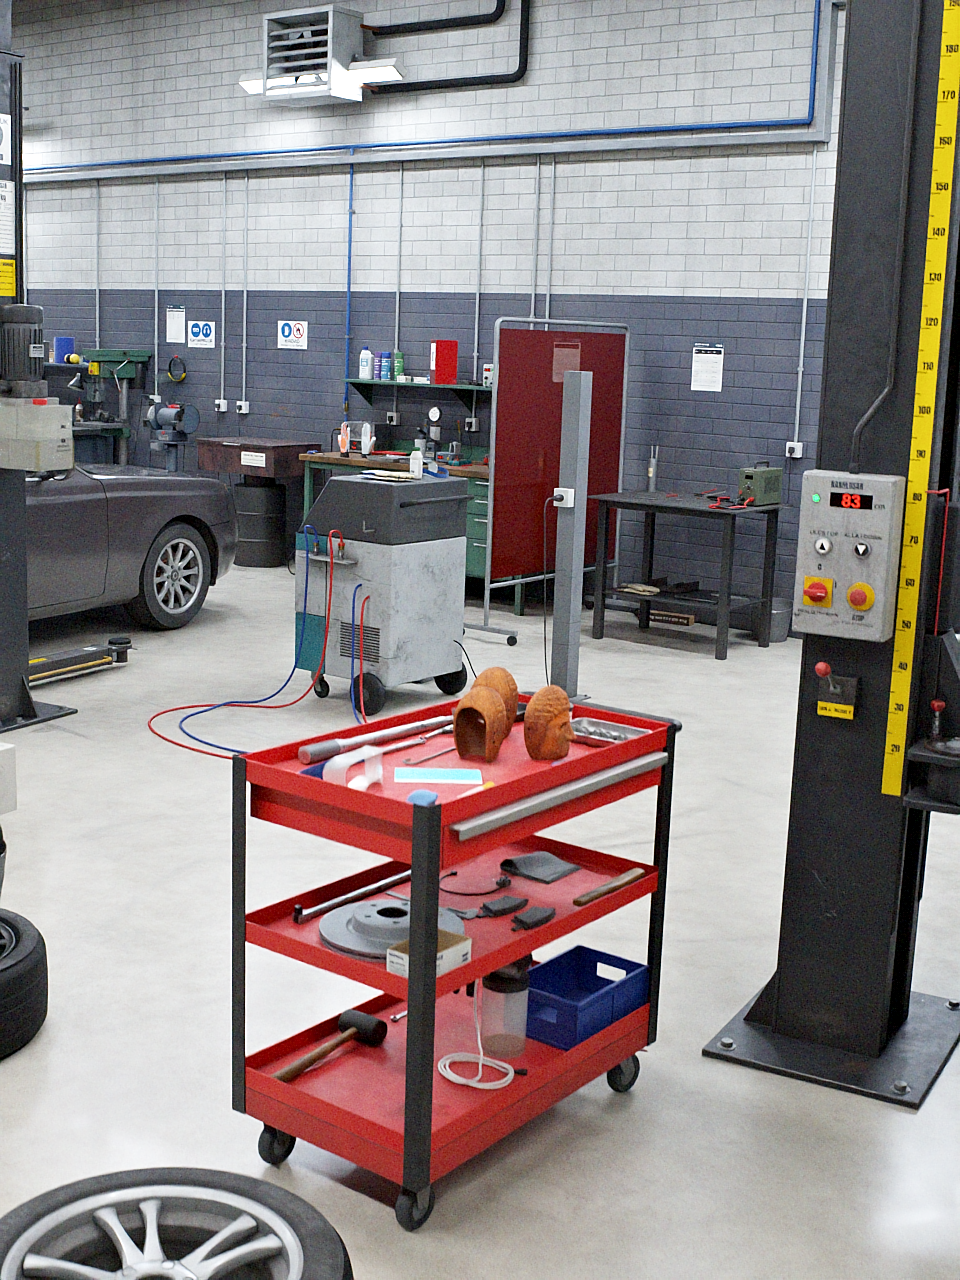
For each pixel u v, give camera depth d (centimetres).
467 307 1077.0
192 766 631.0
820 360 925.2
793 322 932.4
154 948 443.9
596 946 457.8
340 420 1160.9
